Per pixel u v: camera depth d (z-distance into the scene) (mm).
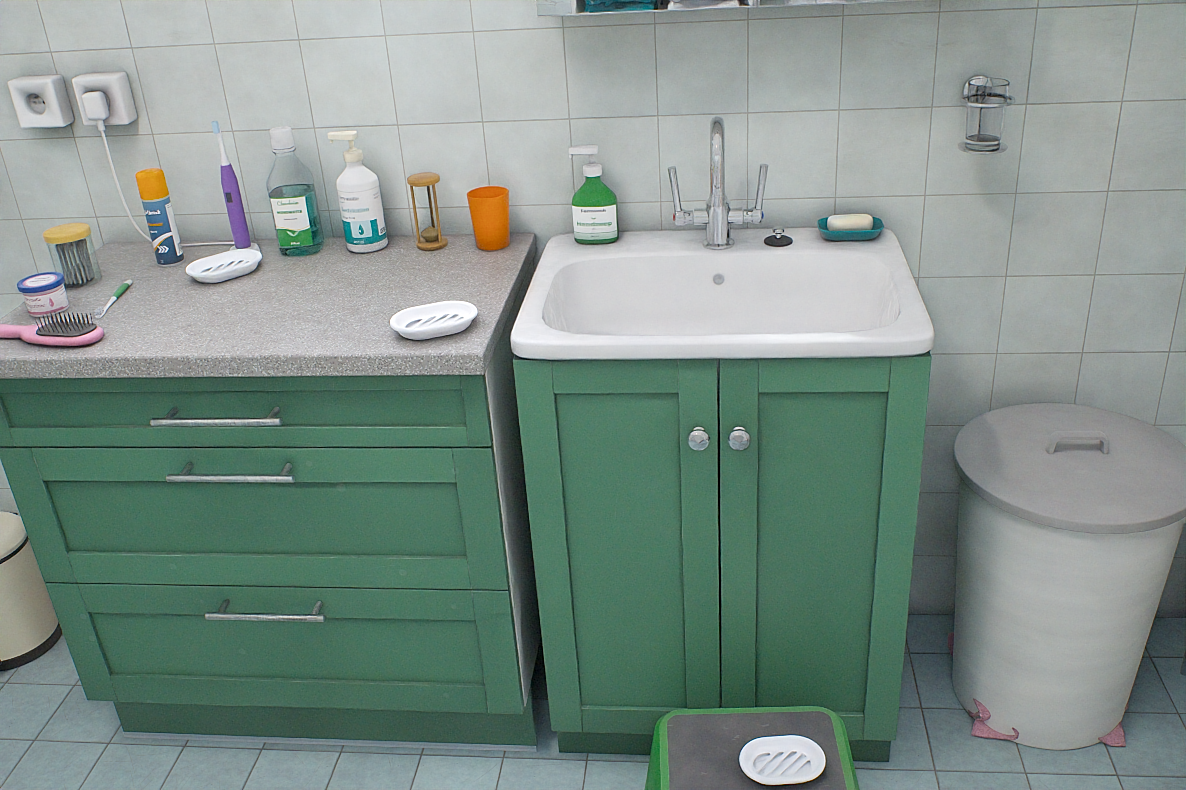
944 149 1838
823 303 1840
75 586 1854
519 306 1871
